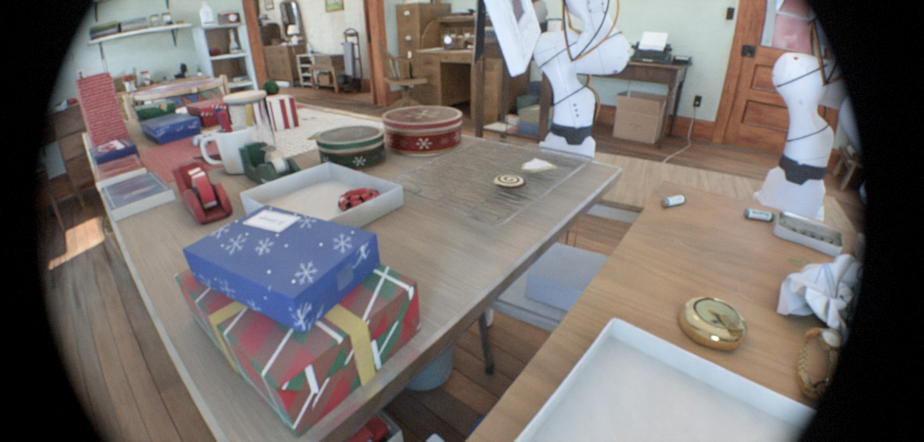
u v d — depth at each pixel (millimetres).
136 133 1159
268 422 261
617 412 281
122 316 1372
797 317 360
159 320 355
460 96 4782
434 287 405
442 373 1099
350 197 581
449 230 517
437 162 776
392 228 525
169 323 353
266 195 604
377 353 299
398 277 325
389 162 782
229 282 287
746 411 267
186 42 3010
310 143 927
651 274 447
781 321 358
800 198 769
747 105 3097
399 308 308
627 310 392
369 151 722
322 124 1111
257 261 290
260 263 287
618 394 296
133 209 582
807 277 374
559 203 587
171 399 1044
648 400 289
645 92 3507
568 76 964
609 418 277
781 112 2920
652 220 571
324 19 6598
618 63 890
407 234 509
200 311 300
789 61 702
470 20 4185
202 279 314
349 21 6176
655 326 368
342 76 6428
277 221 349
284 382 227
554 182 665
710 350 334
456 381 1134
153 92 1665
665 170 1078
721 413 270
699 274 442
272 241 318
